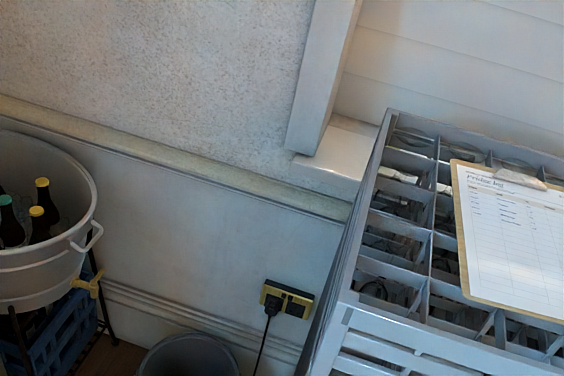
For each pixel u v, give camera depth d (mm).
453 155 982
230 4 1012
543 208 815
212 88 1134
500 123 1218
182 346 1562
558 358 685
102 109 1253
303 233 1307
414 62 1182
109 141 1264
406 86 1219
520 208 804
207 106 1165
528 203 819
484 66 1144
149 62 1140
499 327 635
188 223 1400
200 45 1082
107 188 1407
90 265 1630
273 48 1041
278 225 1315
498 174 856
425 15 1107
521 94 1156
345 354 645
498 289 656
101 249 1568
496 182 850
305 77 1040
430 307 905
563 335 657
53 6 1123
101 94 1227
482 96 1184
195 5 1033
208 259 1463
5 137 1346
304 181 1211
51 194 1397
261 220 1321
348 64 1227
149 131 1252
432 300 816
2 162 1386
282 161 1195
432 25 1115
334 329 611
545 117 1171
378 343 607
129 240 1508
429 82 1199
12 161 1382
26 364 1265
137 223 1456
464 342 569
